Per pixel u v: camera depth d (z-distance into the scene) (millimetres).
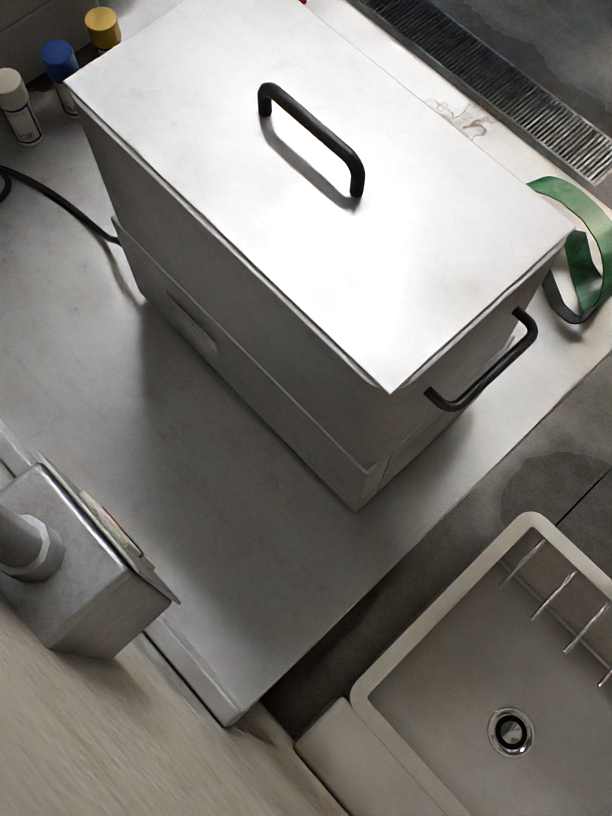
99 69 545
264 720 1165
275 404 686
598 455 1716
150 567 390
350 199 508
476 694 1509
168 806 279
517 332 822
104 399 791
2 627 268
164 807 273
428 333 473
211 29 559
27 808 171
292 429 701
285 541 741
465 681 1517
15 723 206
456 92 937
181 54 550
